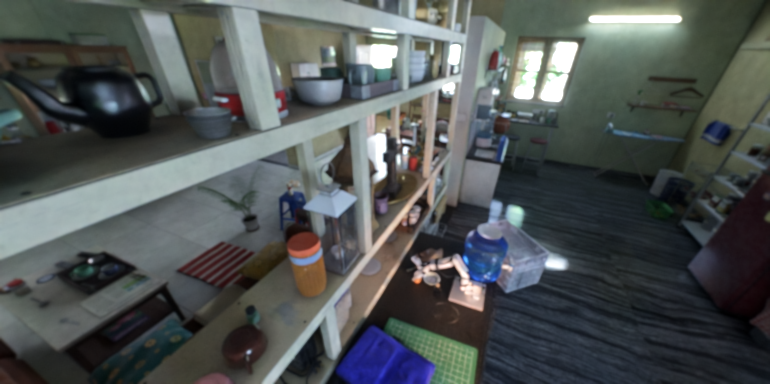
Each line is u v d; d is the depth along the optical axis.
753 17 3.667
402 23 0.993
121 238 3.040
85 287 1.895
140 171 0.372
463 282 1.435
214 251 2.897
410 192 1.673
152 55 0.564
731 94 3.768
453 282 1.568
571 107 4.968
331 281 1.025
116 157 0.394
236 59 0.479
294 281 1.019
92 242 2.964
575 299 2.501
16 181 0.320
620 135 4.538
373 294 1.411
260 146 0.543
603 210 3.962
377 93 0.973
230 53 0.479
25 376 1.421
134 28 3.976
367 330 1.199
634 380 1.891
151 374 0.720
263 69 0.510
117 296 1.840
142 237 3.068
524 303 2.441
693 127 4.391
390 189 1.587
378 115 8.955
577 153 5.281
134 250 2.876
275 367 0.752
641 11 4.055
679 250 3.195
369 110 0.913
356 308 1.332
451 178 3.724
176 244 2.983
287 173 4.718
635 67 4.370
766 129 2.695
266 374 0.730
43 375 1.792
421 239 1.912
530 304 2.433
